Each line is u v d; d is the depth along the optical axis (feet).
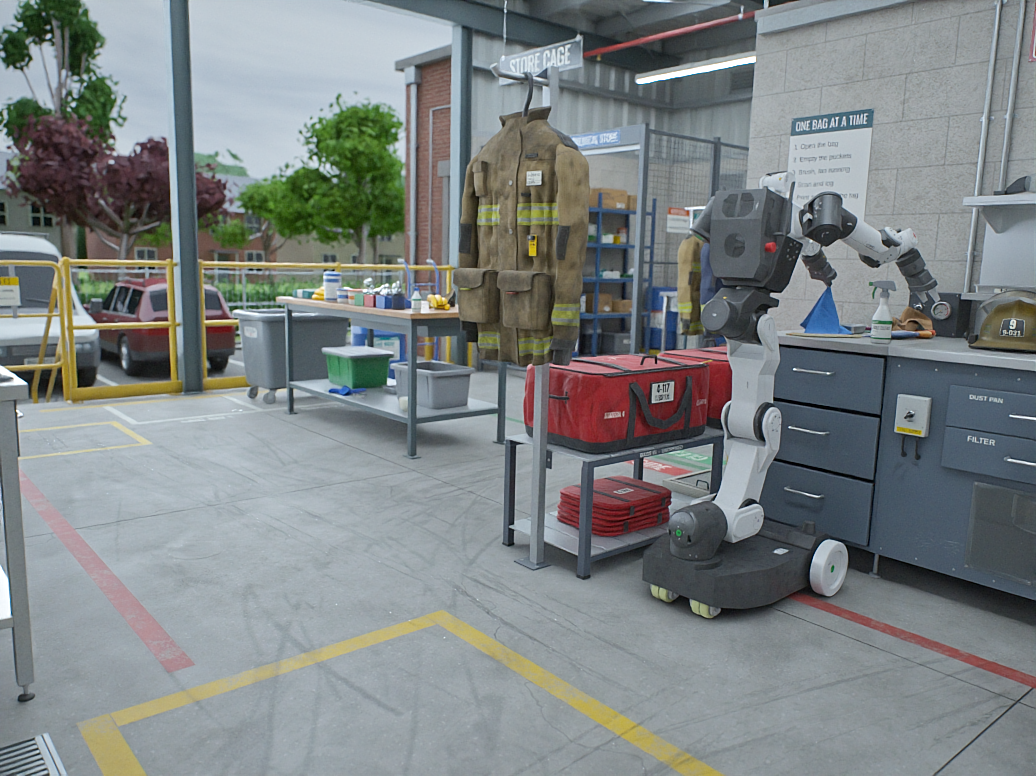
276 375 20.897
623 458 10.174
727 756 6.480
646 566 9.392
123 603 8.994
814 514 10.678
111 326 20.899
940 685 7.676
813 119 12.962
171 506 12.460
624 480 11.810
